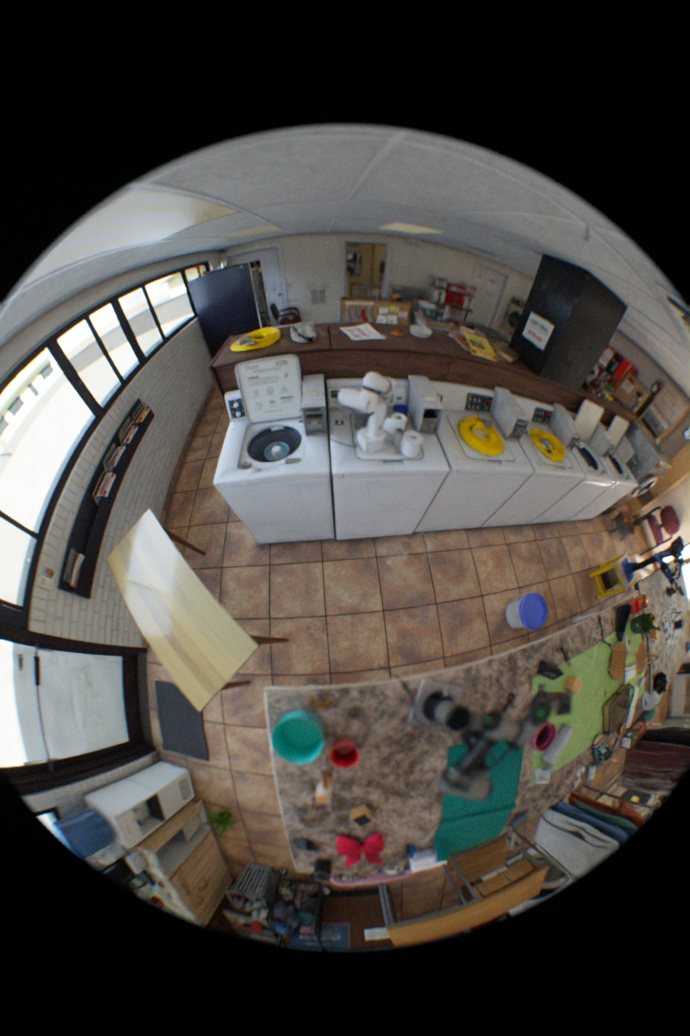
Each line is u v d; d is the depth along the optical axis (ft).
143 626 3.236
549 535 6.839
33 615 1.842
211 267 6.376
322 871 1.145
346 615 5.902
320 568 6.398
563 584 6.090
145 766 3.202
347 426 4.445
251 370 3.688
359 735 2.430
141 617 3.299
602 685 2.303
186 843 1.855
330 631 5.736
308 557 6.520
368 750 2.336
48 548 2.452
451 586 6.187
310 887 1.711
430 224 2.708
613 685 2.240
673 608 2.562
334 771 2.199
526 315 3.237
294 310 11.367
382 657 5.470
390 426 4.259
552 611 5.748
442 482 4.544
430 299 10.219
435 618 5.846
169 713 4.524
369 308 8.414
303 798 1.989
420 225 3.106
